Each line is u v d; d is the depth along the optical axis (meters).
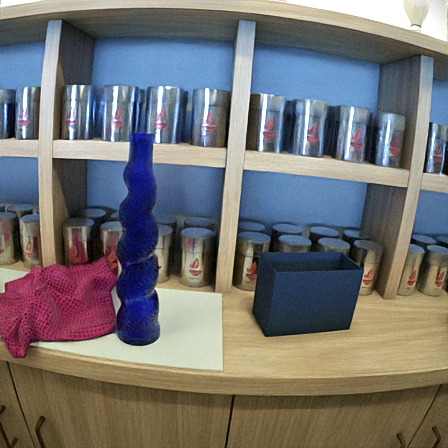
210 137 0.647
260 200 0.883
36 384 0.509
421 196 0.878
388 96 0.749
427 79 0.601
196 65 0.797
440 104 0.810
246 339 0.568
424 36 0.532
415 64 0.616
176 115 0.647
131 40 0.779
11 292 0.566
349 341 0.571
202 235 0.716
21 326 0.466
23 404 0.525
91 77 0.798
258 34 0.685
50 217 0.678
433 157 0.652
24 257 0.725
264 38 0.716
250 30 0.586
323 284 0.569
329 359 0.522
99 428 0.533
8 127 0.657
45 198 0.668
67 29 0.610
